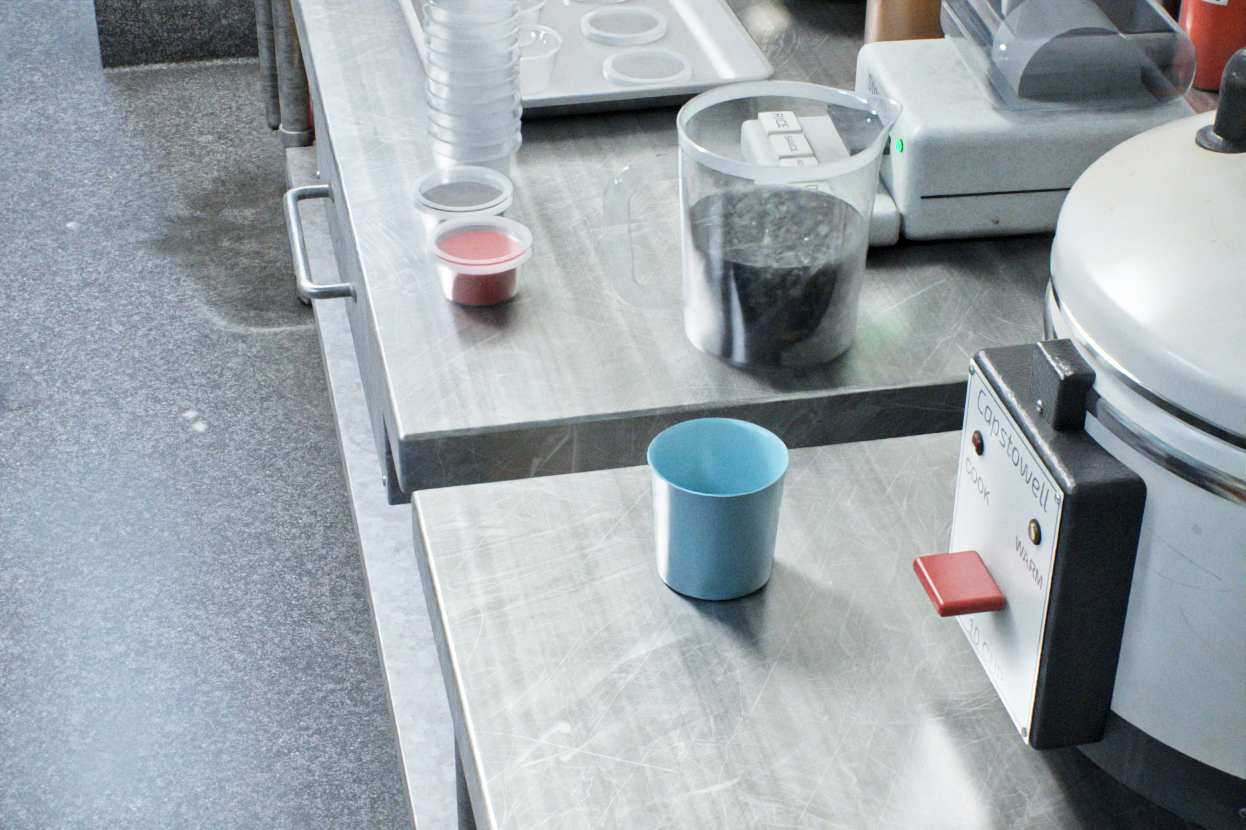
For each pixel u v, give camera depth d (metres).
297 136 2.963
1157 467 0.855
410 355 1.267
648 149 1.501
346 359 2.492
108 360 2.986
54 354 2.999
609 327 1.296
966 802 0.950
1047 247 1.383
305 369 2.969
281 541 2.632
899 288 1.337
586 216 1.416
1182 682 0.886
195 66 3.828
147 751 2.311
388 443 1.436
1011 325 1.300
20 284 3.165
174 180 3.452
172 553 2.610
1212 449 0.833
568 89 1.582
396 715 1.968
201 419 2.861
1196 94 1.583
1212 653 0.869
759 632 1.050
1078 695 0.916
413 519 1.149
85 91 3.738
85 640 2.469
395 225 1.404
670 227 1.404
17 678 2.412
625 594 1.075
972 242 1.389
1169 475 0.851
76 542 2.628
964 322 1.303
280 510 2.687
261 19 3.502
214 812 2.233
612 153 1.496
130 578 2.568
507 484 1.156
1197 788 0.903
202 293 3.145
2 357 2.991
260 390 2.923
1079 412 0.888
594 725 0.992
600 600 1.071
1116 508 0.865
